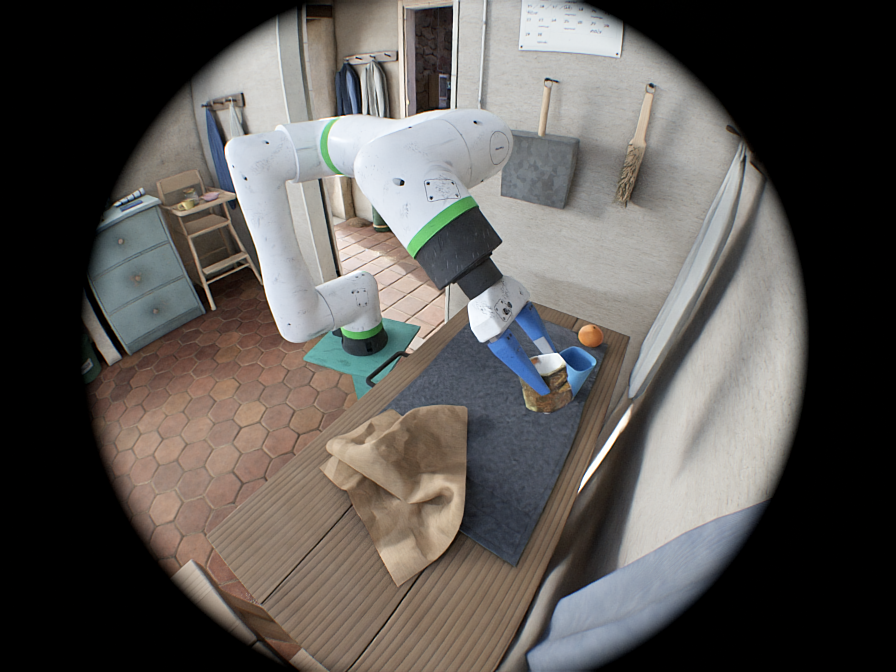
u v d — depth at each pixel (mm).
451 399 665
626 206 862
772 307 310
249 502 488
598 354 782
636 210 910
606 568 484
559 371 392
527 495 512
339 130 568
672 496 385
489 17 821
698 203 802
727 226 467
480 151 390
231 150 543
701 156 736
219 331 2087
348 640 354
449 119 375
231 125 1715
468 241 348
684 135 734
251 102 1603
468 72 957
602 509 722
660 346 606
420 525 475
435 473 499
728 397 351
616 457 850
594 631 213
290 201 1889
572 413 642
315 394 1687
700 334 570
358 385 1176
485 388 690
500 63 890
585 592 312
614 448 936
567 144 837
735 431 299
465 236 347
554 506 501
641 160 831
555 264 1159
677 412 522
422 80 3776
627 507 548
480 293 381
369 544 452
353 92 2764
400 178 338
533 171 947
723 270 562
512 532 466
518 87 904
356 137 543
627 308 1089
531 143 892
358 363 998
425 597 400
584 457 570
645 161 826
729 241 579
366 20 2374
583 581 564
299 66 1420
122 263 1638
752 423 270
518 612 386
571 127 887
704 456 348
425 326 2164
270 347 1967
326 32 2525
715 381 412
